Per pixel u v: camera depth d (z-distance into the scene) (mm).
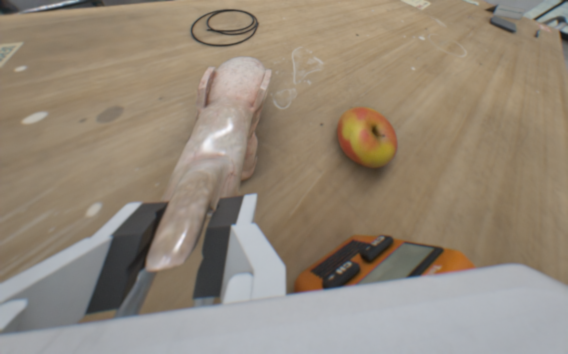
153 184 148
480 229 166
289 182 167
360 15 500
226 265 56
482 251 154
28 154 148
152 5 348
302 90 255
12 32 238
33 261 111
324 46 350
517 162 229
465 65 395
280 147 189
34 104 177
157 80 224
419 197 177
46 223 123
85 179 143
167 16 330
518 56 486
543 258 159
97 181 143
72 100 187
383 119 195
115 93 201
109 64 228
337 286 92
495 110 299
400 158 205
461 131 251
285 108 227
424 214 167
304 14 440
